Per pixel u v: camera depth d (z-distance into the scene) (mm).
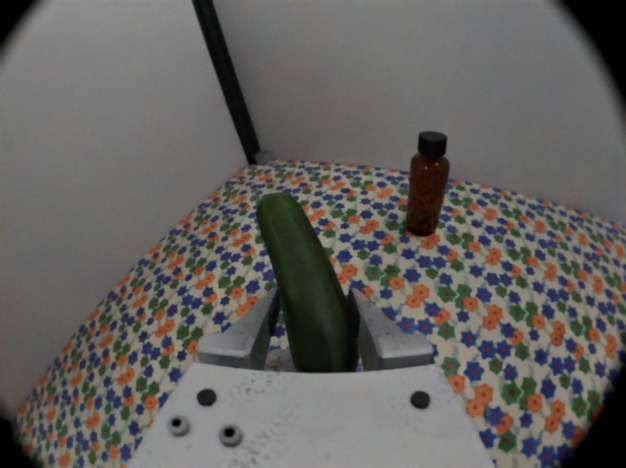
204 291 282
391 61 265
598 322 109
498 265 207
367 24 241
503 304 175
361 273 252
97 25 181
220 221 393
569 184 205
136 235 353
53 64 156
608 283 124
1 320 151
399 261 251
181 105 362
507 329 157
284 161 516
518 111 205
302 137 450
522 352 136
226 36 350
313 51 310
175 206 411
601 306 116
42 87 157
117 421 160
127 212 330
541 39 124
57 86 175
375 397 55
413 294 217
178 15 280
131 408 173
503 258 211
